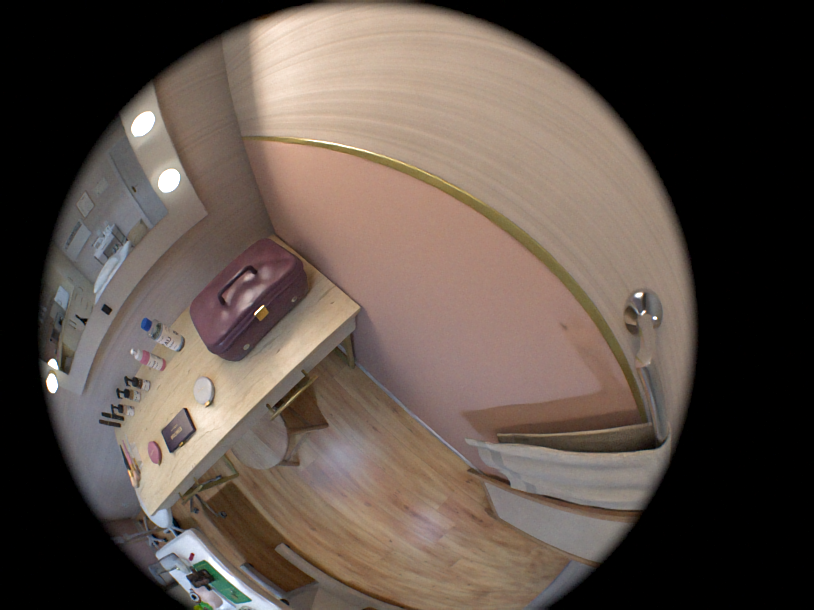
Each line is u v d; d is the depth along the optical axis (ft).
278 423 2.209
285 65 0.286
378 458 3.323
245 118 0.731
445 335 1.097
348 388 3.839
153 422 1.153
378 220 0.841
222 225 1.477
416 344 1.458
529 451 0.627
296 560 2.057
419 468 3.236
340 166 0.716
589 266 0.298
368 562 2.305
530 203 0.344
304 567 1.986
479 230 0.530
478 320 0.815
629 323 0.219
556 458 0.463
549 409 0.729
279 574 1.923
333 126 0.544
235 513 2.565
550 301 0.473
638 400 0.219
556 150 0.183
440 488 3.047
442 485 3.072
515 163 0.294
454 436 2.522
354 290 1.608
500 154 0.305
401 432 3.524
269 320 1.440
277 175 1.105
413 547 2.471
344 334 1.950
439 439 3.329
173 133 0.462
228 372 1.435
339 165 0.714
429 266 0.827
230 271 1.344
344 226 1.062
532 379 0.738
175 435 1.114
